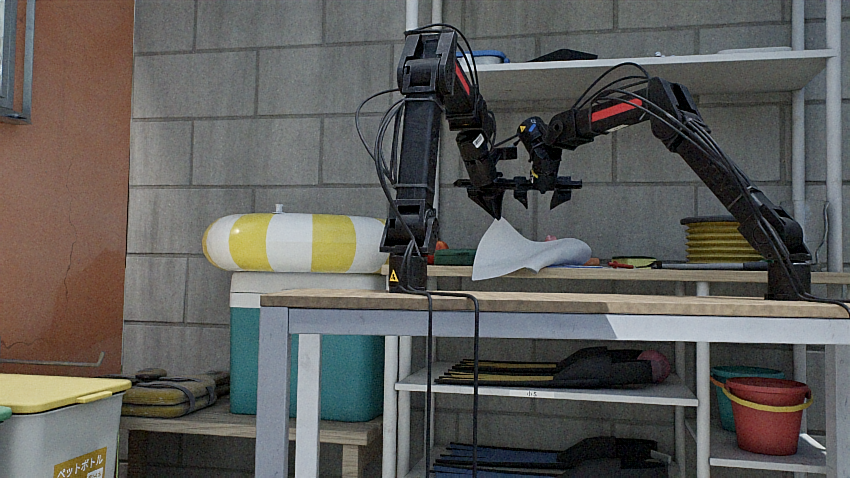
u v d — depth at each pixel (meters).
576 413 1.958
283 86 2.181
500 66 1.728
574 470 1.611
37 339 1.910
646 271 1.506
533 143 1.601
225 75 2.223
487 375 1.699
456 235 2.050
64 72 1.999
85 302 2.087
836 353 1.357
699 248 1.652
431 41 1.324
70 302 2.028
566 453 1.825
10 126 1.818
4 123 1.799
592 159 1.984
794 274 1.151
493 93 1.950
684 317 1.018
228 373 2.118
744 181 1.235
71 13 2.025
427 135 1.235
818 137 1.869
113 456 1.611
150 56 2.279
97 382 1.613
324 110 2.151
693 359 1.906
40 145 1.915
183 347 2.206
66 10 2.006
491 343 2.015
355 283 1.758
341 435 1.649
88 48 2.093
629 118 1.427
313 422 1.344
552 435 1.969
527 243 1.688
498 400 2.003
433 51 1.316
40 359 1.921
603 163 1.978
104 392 1.535
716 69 1.690
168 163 2.247
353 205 2.117
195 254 2.218
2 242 1.796
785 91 1.879
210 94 2.230
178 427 1.733
